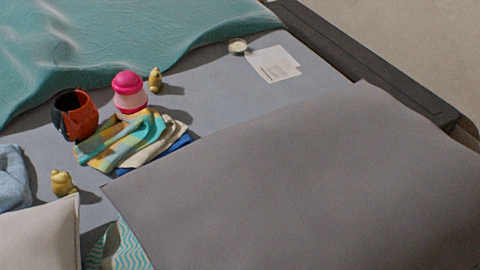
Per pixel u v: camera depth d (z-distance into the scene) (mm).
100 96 924
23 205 669
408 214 535
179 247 524
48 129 839
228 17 1207
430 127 681
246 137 634
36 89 839
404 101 1456
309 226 511
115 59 1022
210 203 546
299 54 1082
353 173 590
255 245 497
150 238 560
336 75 1009
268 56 1070
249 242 501
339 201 543
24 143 807
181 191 571
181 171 595
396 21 1619
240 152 607
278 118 677
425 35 1519
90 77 903
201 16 1207
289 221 517
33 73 869
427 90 1508
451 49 1442
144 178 614
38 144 806
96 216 684
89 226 670
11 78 950
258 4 1244
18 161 741
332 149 626
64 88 879
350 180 578
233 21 1097
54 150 795
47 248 529
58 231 562
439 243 527
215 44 1107
